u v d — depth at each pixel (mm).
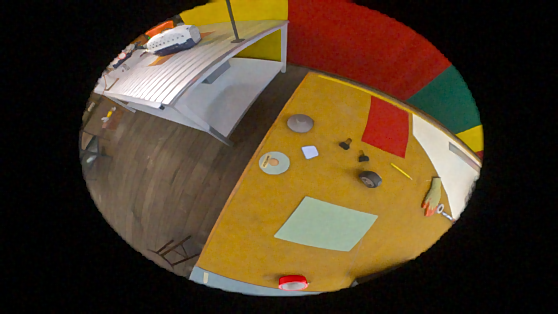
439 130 507
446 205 372
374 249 341
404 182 434
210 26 769
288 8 646
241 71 1347
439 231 317
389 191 426
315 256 349
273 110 1441
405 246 322
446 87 778
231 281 282
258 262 339
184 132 1376
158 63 559
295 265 333
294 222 401
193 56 546
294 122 486
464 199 359
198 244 982
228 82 1294
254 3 599
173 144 1334
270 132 498
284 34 928
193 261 871
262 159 465
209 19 846
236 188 440
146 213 1057
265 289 265
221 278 286
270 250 362
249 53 1545
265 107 1453
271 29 682
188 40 511
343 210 412
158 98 452
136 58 677
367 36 756
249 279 295
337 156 471
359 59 1130
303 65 1556
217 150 1314
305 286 240
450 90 765
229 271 310
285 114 519
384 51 851
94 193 1027
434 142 484
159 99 449
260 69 1351
